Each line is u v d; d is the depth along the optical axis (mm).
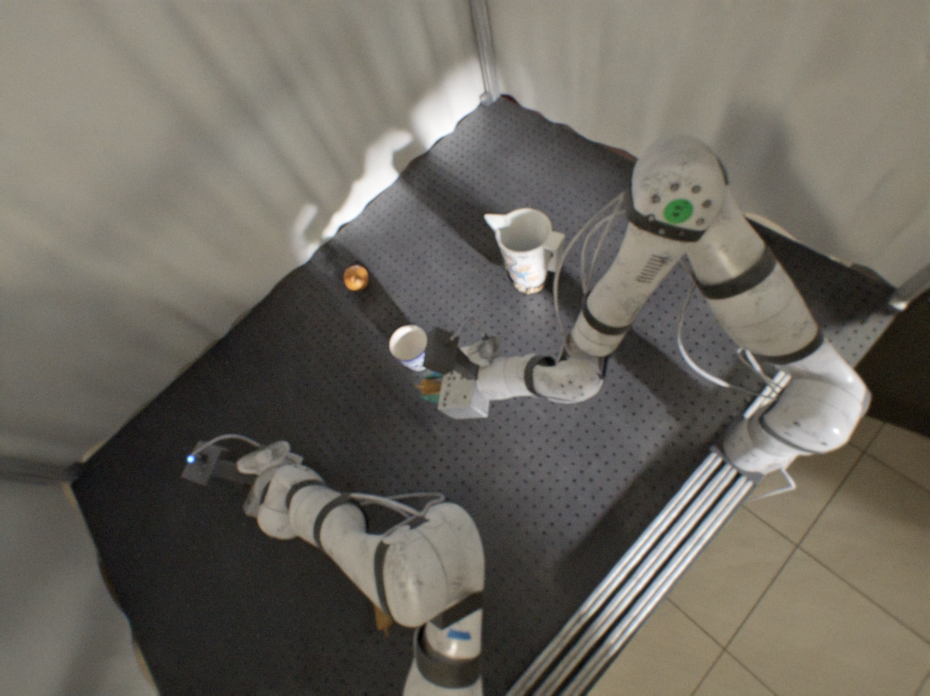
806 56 811
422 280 1294
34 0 726
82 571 1112
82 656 948
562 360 711
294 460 849
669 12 931
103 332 1134
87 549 1163
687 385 1020
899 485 1471
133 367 1234
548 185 1332
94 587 1104
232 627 1025
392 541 435
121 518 1201
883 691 1288
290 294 1381
